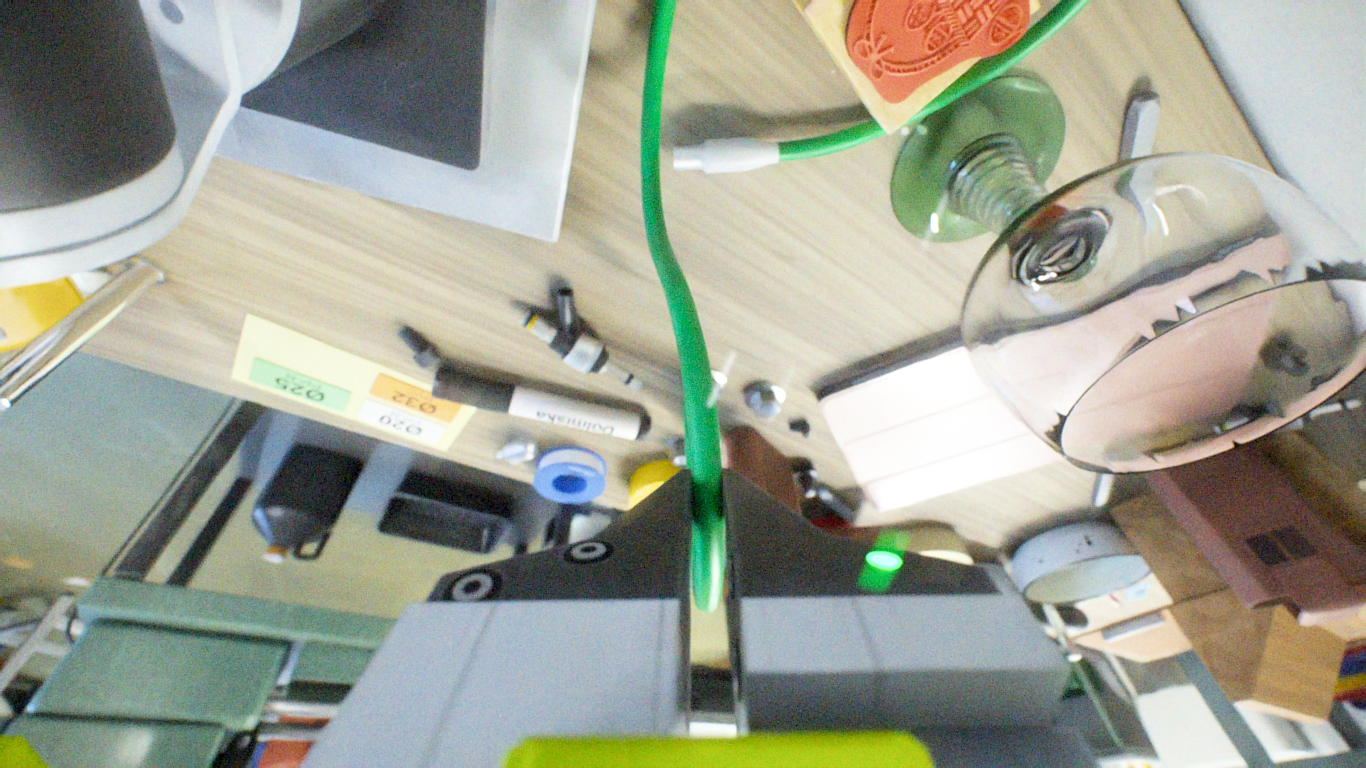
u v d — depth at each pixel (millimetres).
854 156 227
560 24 178
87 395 1506
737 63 199
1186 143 231
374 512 1654
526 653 62
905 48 172
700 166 214
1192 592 409
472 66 173
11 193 66
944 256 267
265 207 229
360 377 305
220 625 1001
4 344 221
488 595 74
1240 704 366
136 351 283
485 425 344
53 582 2316
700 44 193
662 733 53
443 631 66
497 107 196
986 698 61
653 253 168
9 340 222
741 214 244
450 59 171
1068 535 484
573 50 184
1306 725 2729
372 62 170
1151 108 211
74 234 74
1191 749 2708
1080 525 491
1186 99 217
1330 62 164
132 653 936
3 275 70
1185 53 205
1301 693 408
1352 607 313
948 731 62
